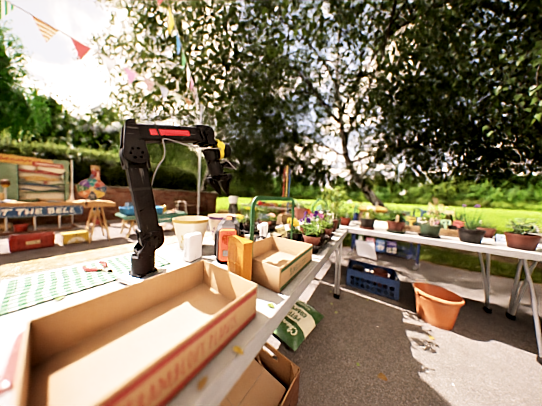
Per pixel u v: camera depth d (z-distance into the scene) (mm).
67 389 207
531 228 1012
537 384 851
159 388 188
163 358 190
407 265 2397
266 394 697
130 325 309
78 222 4399
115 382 217
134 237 3215
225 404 658
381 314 1328
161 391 191
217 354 262
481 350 1037
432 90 3452
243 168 7031
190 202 6928
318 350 987
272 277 450
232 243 461
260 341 315
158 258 628
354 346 1025
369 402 743
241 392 701
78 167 4583
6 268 1158
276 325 370
